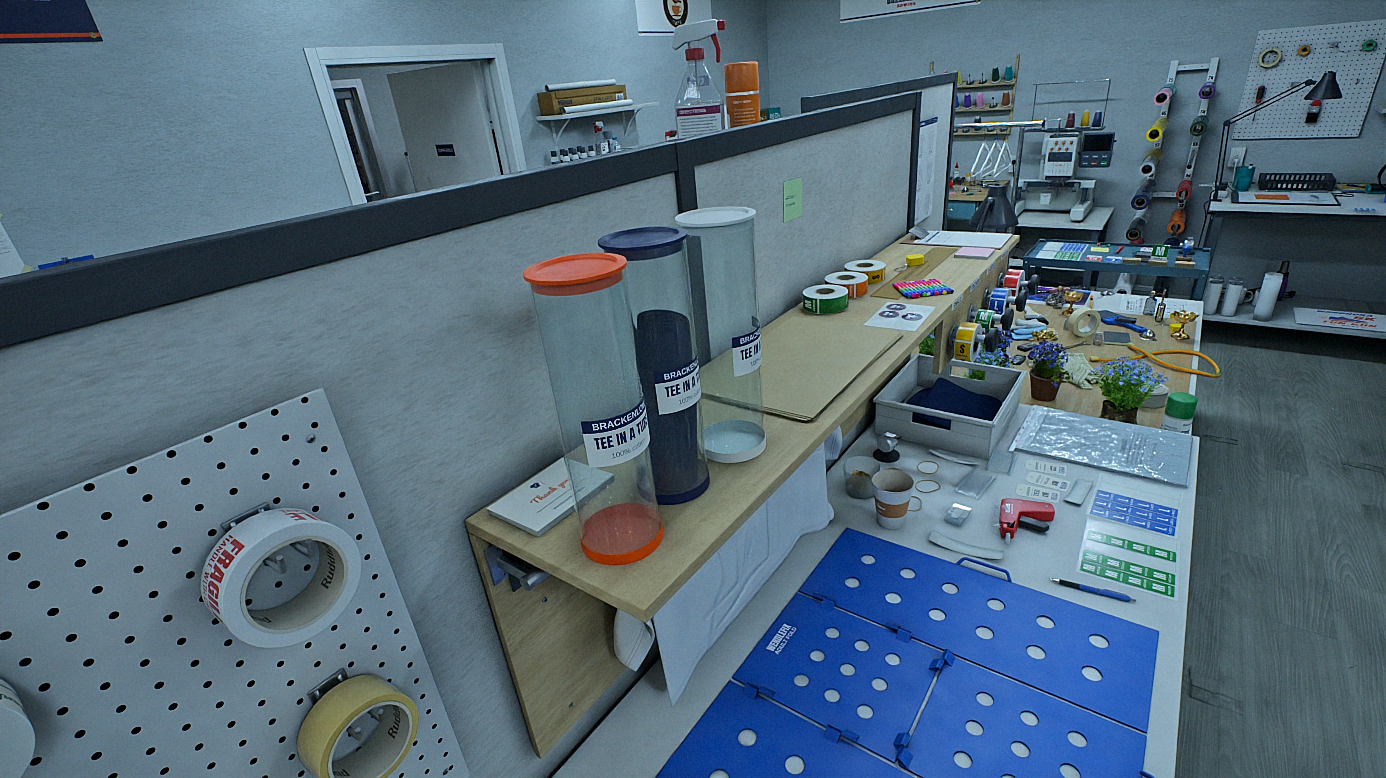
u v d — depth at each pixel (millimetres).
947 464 1631
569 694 965
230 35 2647
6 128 2201
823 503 1360
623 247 623
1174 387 2164
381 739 673
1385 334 3629
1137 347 2409
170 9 2482
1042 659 1086
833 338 1147
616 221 888
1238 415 3377
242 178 2774
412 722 662
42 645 460
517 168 3874
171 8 2484
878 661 1111
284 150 2881
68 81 2299
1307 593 2293
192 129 2606
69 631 471
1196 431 3276
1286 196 3762
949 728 989
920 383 2014
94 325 473
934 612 1202
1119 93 4461
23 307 437
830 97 2053
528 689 890
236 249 530
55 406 465
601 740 1026
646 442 639
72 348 466
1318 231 4154
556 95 3832
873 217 1619
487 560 784
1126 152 4570
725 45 5280
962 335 1295
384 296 645
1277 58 3910
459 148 4050
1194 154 4170
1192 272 2831
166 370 513
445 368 716
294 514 555
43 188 2299
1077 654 1089
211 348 535
